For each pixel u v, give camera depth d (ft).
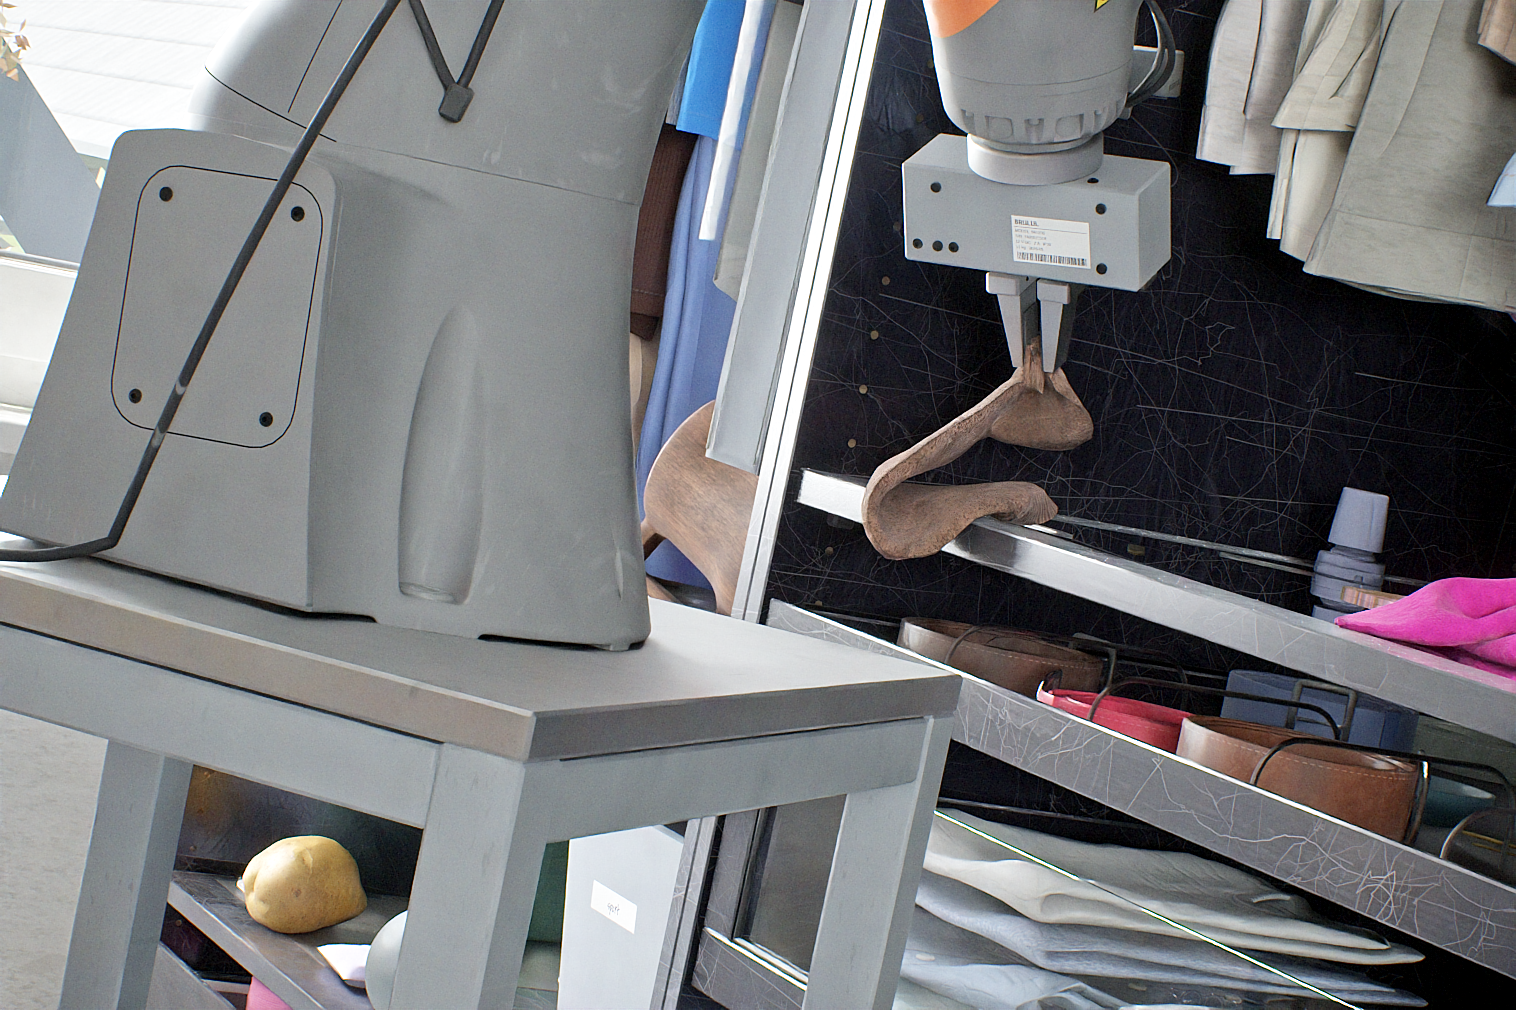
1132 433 7.361
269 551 4.062
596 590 4.342
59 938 11.190
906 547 6.438
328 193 4.041
